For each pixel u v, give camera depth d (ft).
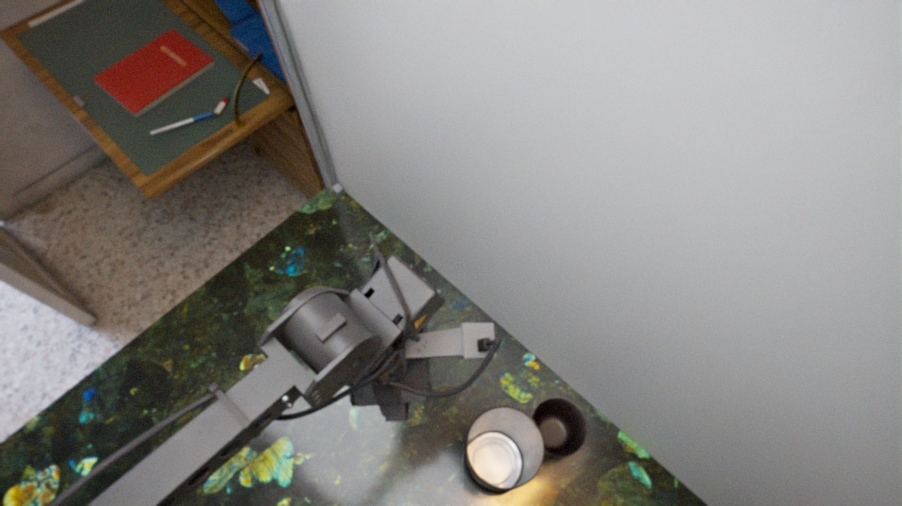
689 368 1.952
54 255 6.265
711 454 2.302
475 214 2.367
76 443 2.837
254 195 6.673
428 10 1.629
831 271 1.222
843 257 1.175
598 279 1.986
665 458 2.710
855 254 1.149
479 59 1.612
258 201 6.633
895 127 0.927
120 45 4.620
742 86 1.074
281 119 4.817
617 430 2.891
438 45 1.713
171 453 1.223
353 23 2.004
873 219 1.067
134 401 2.939
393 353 1.637
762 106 1.072
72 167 6.649
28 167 6.289
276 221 6.504
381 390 1.851
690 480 2.670
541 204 1.916
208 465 1.244
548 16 1.308
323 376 1.305
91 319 5.794
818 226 1.167
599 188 1.618
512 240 2.279
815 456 1.761
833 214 1.122
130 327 5.870
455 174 2.243
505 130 1.765
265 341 1.368
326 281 3.279
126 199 6.628
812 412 1.617
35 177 6.426
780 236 1.257
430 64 1.819
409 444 2.847
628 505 2.723
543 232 2.042
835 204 1.103
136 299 6.021
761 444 1.952
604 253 1.839
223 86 4.418
